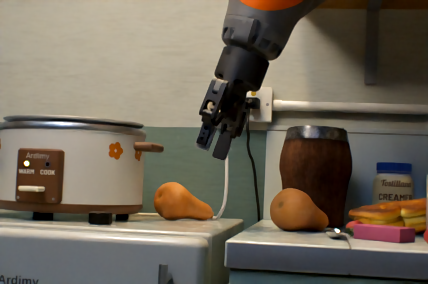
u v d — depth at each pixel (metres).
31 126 1.159
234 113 1.137
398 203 1.182
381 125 1.466
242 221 1.433
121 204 1.194
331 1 1.428
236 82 1.107
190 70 1.527
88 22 1.564
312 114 1.486
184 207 1.298
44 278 0.994
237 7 1.107
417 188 1.438
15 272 1.000
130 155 1.211
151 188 1.525
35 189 1.108
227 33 1.113
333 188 1.291
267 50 1.106
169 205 1.288
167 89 1.532
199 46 1.527
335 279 0.916
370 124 1.469
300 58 1.496
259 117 1.473
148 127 1.533
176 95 1.528
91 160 1.161
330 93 1.484
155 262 0.973
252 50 1.109
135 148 1.213
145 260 0.975
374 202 1.328
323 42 1.491
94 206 1.160
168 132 1.526
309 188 1.287
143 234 1.012
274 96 1.499
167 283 0.970
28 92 1.574
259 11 1.091
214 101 1.068
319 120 1.484
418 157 1.441
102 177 1.169
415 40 1.466
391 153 1.448
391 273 0.897
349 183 1.457
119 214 1.282
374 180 1.334
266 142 1.485
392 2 1.415
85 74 1.559
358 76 1.478
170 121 1.527
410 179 1.317
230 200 1.500
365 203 1.450
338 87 1.482
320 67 1.489
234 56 1.105
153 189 1.524
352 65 1.481
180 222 1.259
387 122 1.465
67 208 1.146
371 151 1.454
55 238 0.995
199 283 0.966
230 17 1.114
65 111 1.560
